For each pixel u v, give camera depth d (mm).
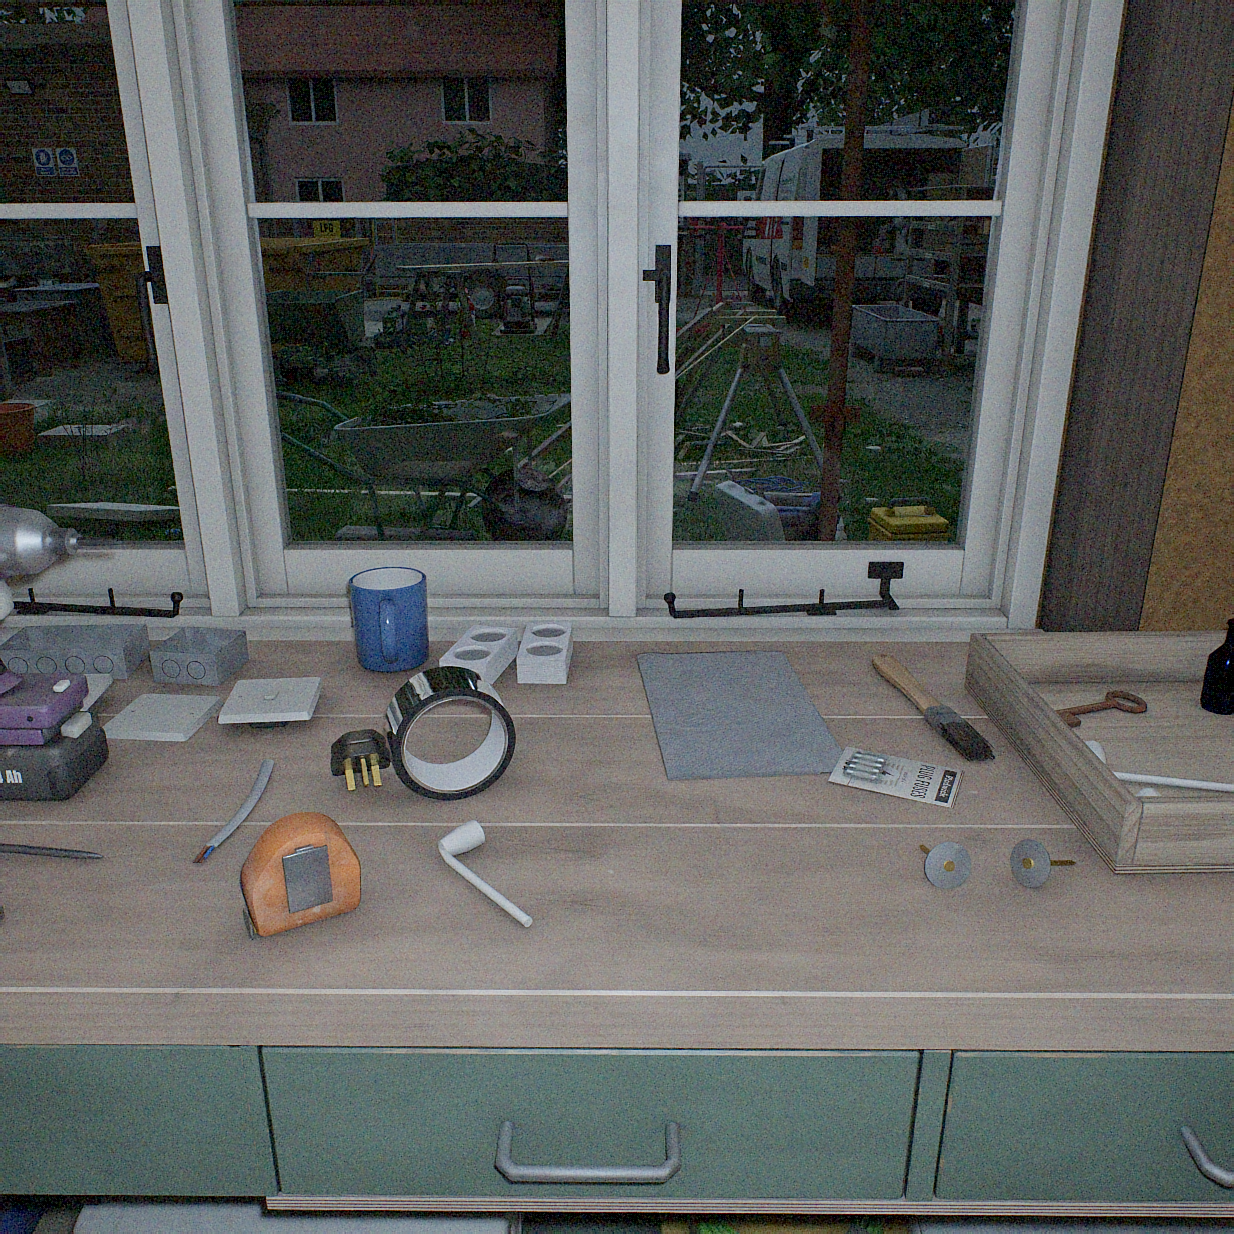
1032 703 952
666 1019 694
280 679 1094
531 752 992
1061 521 1275
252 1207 1017
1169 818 791
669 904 774
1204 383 1245
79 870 816
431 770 933
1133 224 1116
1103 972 704
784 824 875
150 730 1019
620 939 737
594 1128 726
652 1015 693
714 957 719
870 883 797
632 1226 1180
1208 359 1235
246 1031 701
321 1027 699
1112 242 1143
